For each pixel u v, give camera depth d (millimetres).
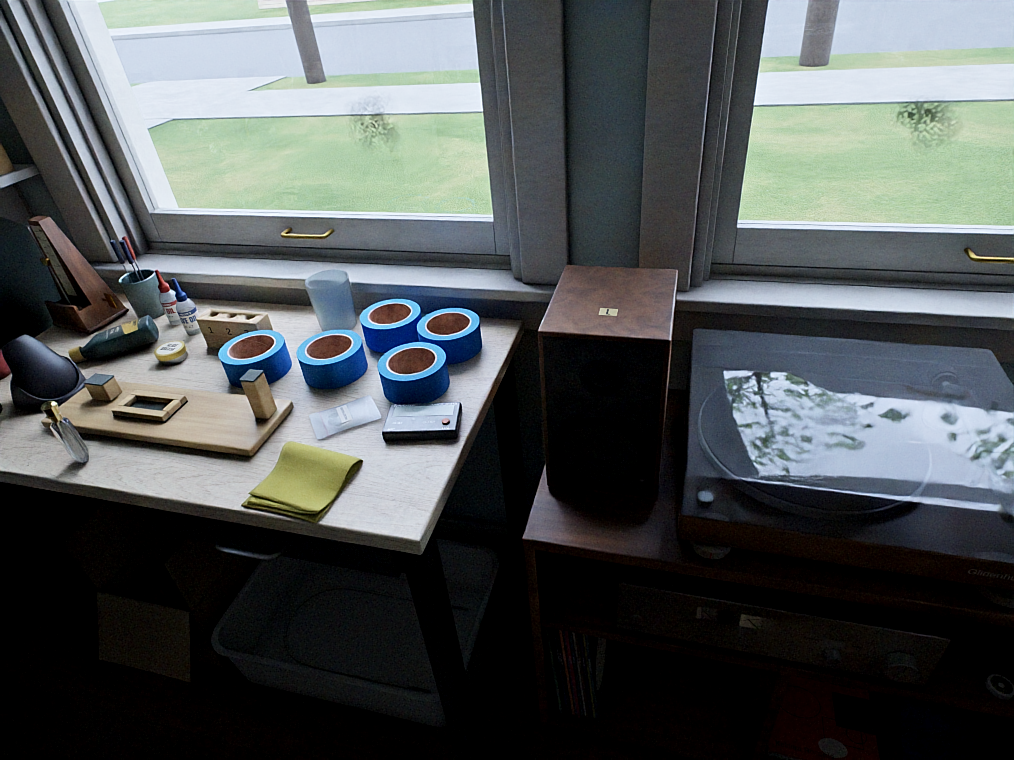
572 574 1084
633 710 1209
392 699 1257
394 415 938
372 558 863
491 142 1103
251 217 1333
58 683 1448
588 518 923
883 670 877
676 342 1168
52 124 1242
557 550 896
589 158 1014
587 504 945
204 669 1447
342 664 1426
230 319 1140
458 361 1070
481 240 1221
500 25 935
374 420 962
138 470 910
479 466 1505
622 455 890
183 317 1206
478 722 1300
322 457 868
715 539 821
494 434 1430
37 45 1180
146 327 1173
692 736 1162
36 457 954
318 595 1584
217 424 956
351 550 866
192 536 959
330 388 1039
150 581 1480
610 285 899
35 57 1179
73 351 1160
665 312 825
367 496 829
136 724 1354
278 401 992
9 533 1206
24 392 1038
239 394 1049
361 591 1584
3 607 1638
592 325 813
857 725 1142
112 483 891
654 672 1267
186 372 1120
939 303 990
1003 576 732
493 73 1036
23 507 1375
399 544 773
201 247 1415
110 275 1394
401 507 808
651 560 856
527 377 1309
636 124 965
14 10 1136
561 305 863
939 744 1111
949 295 1007
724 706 1201
